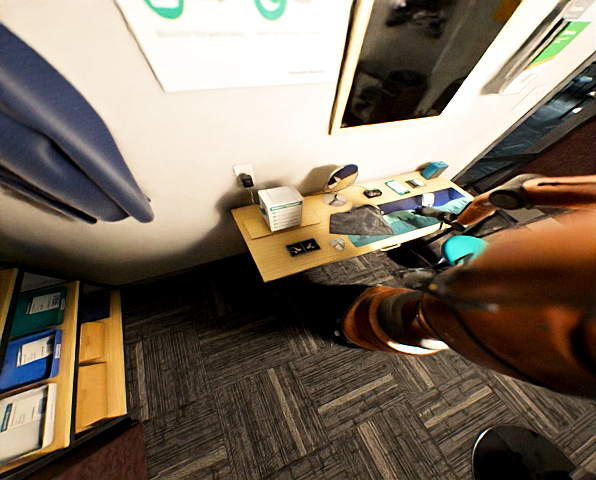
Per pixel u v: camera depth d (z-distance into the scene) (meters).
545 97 1.000
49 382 0.803
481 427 1.105
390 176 1.226
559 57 0.804
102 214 0.605
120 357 1.091
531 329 0.324
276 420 1.076
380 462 1.006
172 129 0.573
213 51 0.445
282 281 1.537
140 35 0.390
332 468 0.985
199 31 0.410
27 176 0.438
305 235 0.924
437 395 1.177
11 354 0.847
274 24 0.438
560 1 0.605
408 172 1.254
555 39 0.631
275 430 1.053
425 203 1.046
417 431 1.081
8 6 0.323
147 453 0.980
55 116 0.428
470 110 0.918
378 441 1.050
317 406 1.119
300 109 0.645
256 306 1.417
